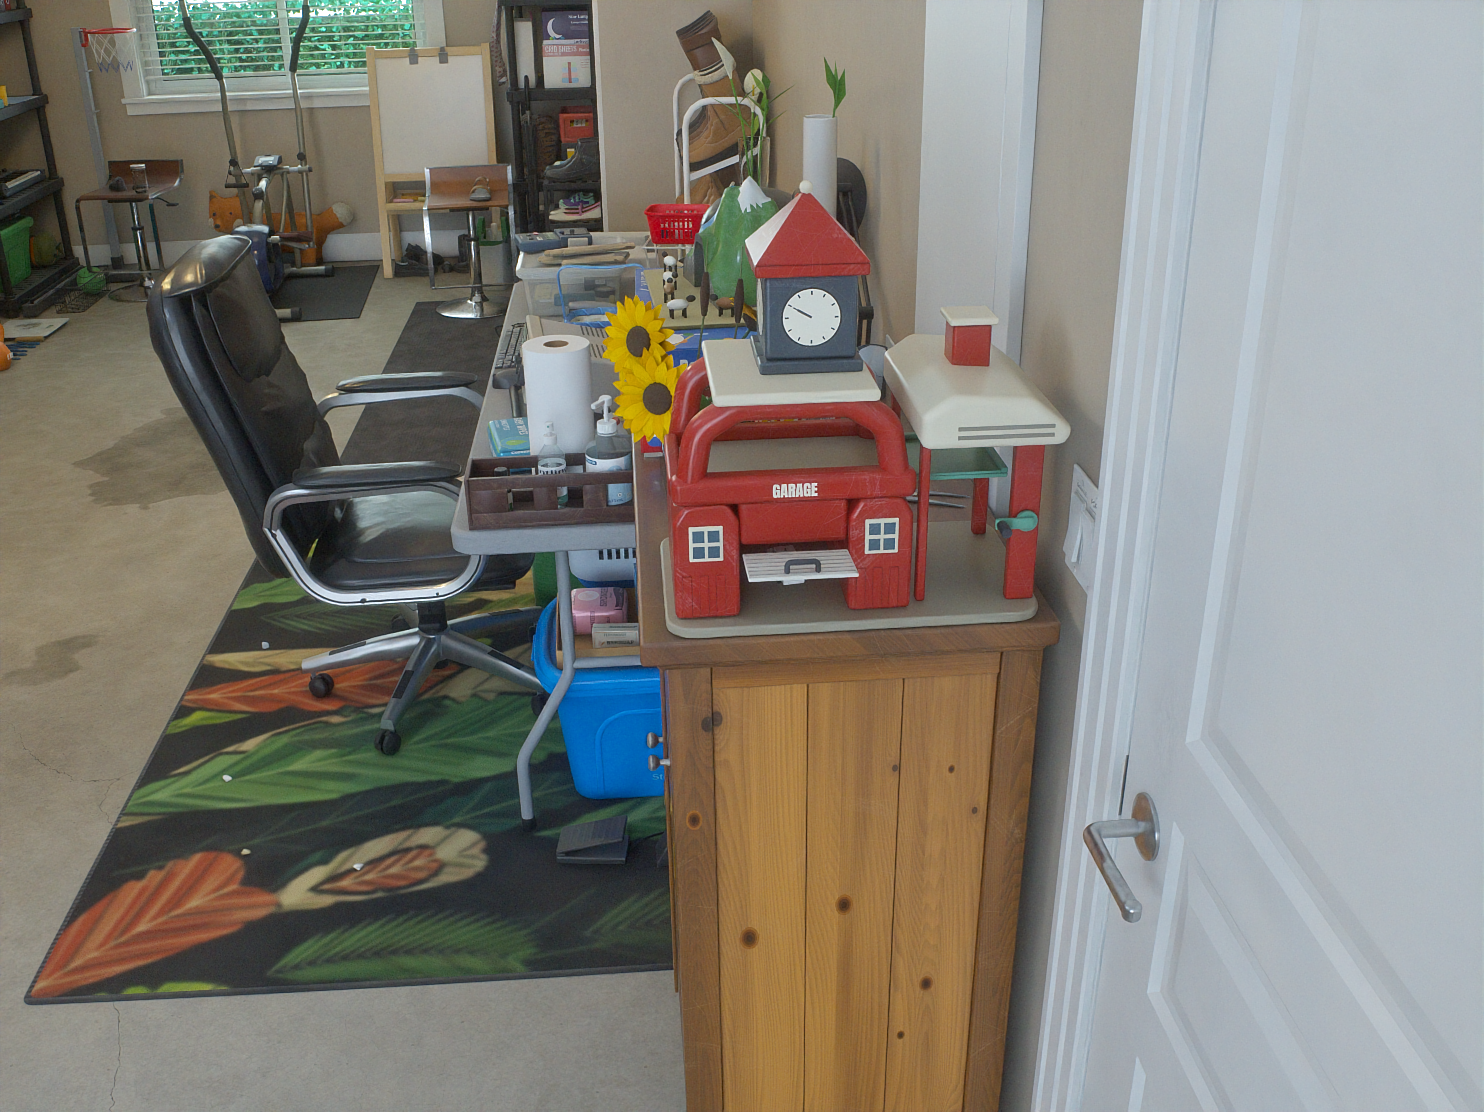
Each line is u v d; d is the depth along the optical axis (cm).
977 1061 173.5
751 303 197.6
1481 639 75.6
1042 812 164.0
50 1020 239.0
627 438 260.7
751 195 198.4
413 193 737.0
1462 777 78.0
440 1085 226.1
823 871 160.0
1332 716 93.2
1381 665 86.5
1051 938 154.8
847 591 144.0
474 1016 240.5
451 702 335.2
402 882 273.2
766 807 155.5
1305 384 94.8
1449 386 77.6
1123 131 126.2
